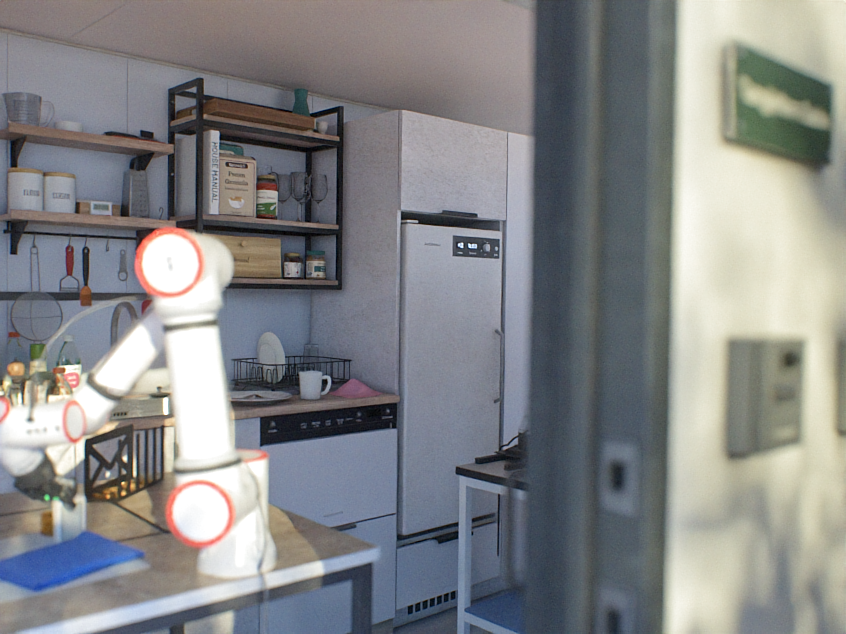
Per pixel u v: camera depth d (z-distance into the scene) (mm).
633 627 770
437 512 3279
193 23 2621
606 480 790
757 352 831
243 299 3329
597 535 798
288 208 3461
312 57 2989
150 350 1583
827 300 1034
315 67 3122
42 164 2790
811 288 1000
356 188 3308
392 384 3158
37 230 2785
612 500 785
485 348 3441
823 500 1044
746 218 881
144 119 3027
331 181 3429
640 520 763
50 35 2759
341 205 3349
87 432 1605
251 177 3120
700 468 830
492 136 3444
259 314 3381
